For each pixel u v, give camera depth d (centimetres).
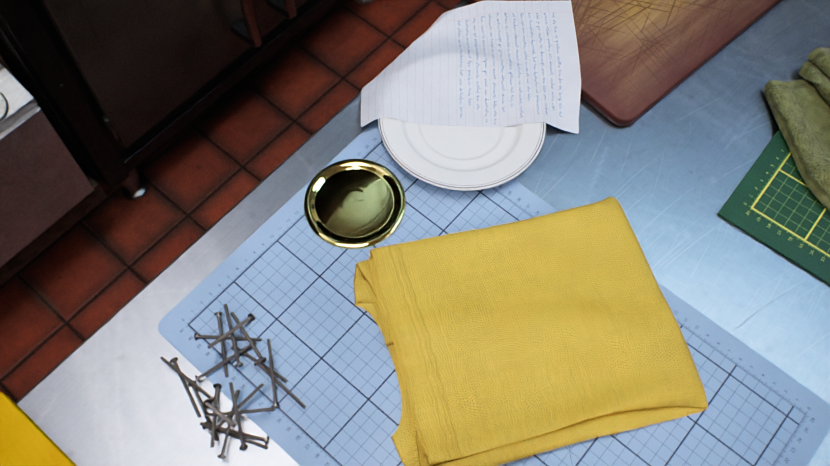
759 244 68.6
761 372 63.2
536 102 73.2
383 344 64.0
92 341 64.1
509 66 75.1
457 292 64.9
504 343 62.5
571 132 73.7
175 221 170.9
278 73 189.2
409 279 65.6
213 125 182.3
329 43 193.5
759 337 64.8
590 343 62.4
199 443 60.5
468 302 64.4
